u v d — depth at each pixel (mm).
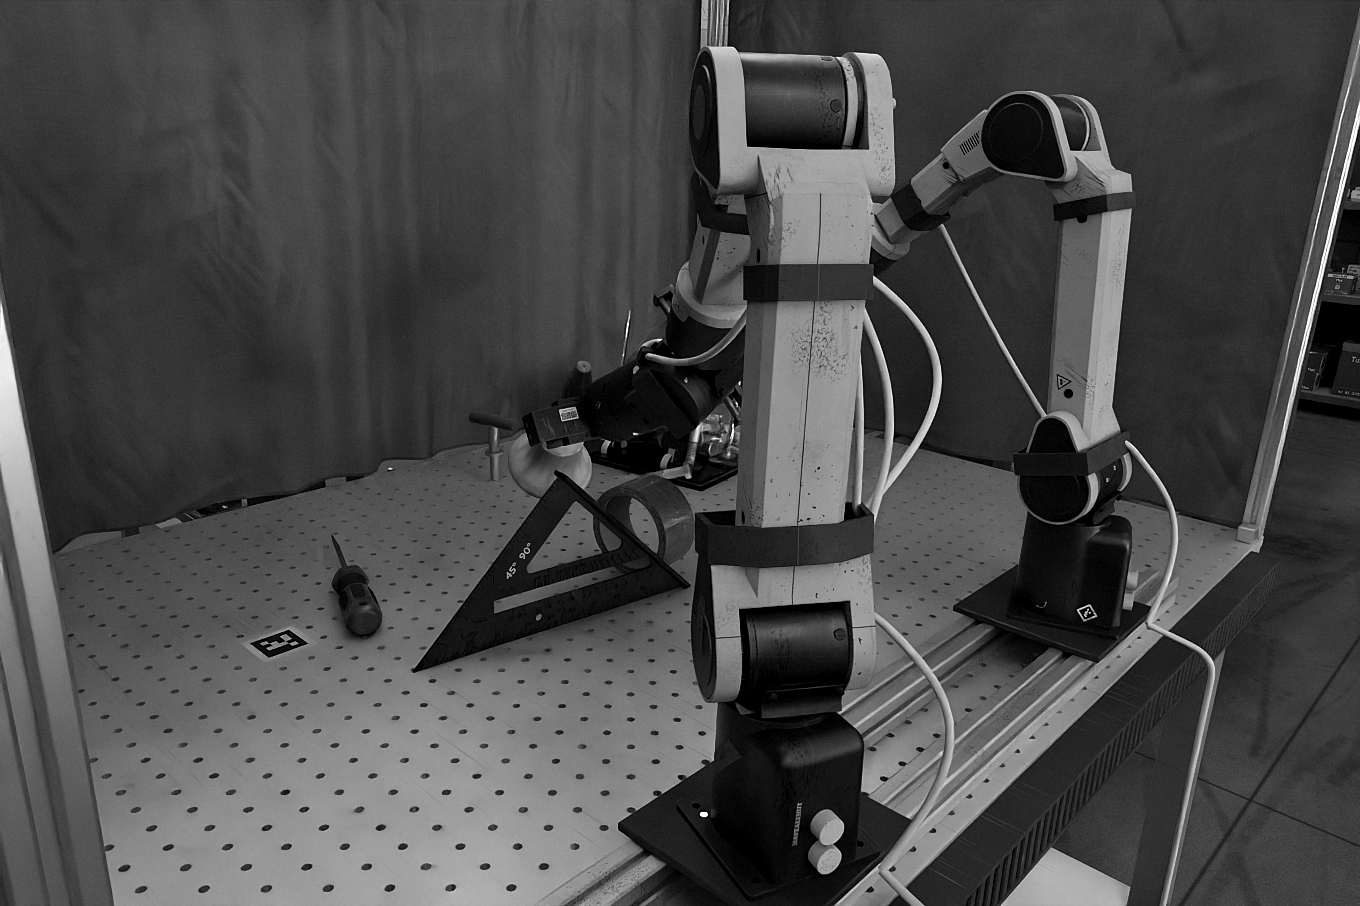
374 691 801
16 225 957
